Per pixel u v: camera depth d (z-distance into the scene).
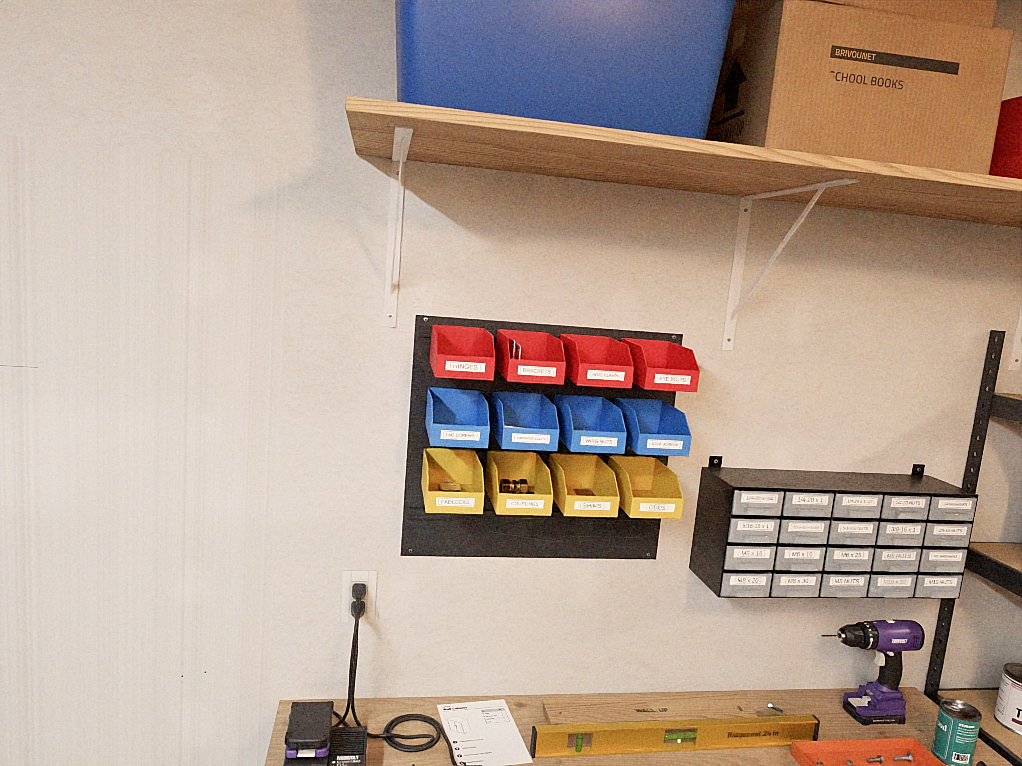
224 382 1.417
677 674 1.693
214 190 1.357
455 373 1.311
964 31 1.184
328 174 1.386
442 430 1.323
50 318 1.346
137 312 1.369
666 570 1.644
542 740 1.426
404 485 1.510
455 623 1.580
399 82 1.131
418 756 1.400
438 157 1.336
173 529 1.446
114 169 1.323
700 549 1.598
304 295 1.415
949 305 1.654
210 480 1.443
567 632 1.628
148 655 1.479
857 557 1.541
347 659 1.552
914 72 1.185
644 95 1.099
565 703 1.581
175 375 1.399
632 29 1.073
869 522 1.569
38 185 1.307
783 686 1.748
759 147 1.085
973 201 1.319
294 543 1.492
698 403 1.590
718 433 1.610
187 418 1.416
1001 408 1.640
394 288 1.437
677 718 1.561
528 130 1.025
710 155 1.086
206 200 1.358
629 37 1.075
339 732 1.374
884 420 1.675
